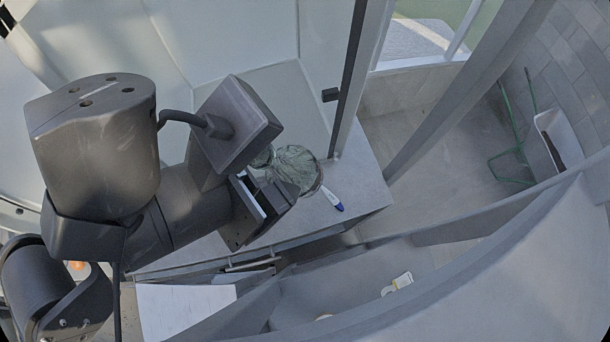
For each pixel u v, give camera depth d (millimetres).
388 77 1205
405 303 84
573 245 69
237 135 116
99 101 69
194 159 140
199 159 134
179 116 83
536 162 972
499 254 79
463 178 1417
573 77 784
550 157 824
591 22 437
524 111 1379
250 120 114
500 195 1358
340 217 555
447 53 1178
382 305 97
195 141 132
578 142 849
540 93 1153
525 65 1212
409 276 402
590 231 70
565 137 956
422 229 391
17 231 321
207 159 127
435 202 1360
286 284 408
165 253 133
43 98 56
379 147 1510
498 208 198
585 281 57
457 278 82
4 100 187
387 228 1309
